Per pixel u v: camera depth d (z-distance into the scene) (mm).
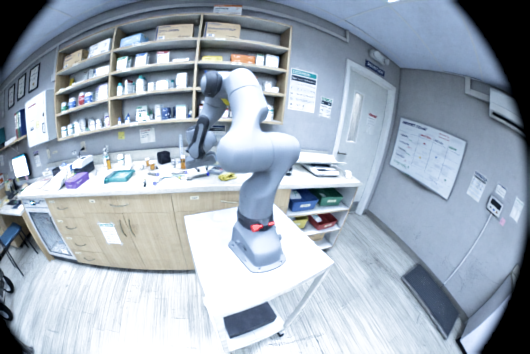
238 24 874
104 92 865
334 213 1717
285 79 1163
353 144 1943
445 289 901
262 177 503
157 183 993
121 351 594
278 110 1357
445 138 1056
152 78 1069
